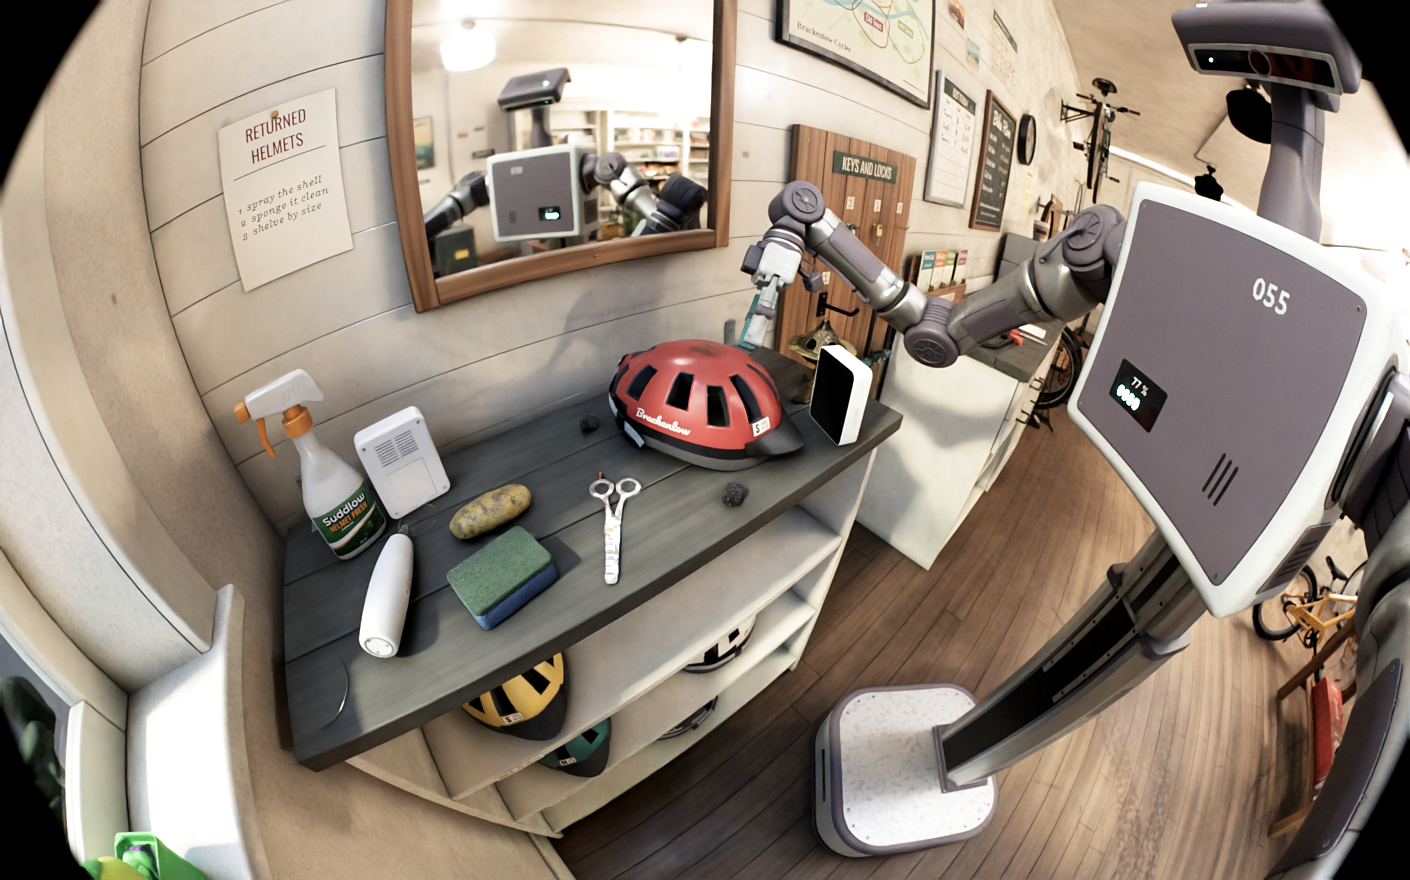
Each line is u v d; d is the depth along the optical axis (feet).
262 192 0.769
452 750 1.506
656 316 2.317
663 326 2.384
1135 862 1.413
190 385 0.799
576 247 1.758
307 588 1.103
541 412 2.123
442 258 1.399
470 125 1.183
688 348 1.826
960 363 3.839
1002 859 2.102
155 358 0.567
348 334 1.288
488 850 1.523
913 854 2.374
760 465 1.806
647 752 3.056
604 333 2.152
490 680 1.027
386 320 1.382
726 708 3.424
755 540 2.750
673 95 1.626
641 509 1.577
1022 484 6.480
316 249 1.038
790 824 2.757
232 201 0.690
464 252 1.449
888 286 1.986
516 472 1.718
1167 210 0.604
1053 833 2.136
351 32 0.663
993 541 5.433
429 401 1.676
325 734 0.722
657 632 2.188
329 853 0.516
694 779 3.119
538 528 1.473
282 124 0.690
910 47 2.322
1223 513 0.503
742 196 2.262
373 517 1.312
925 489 4.722
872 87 2.398
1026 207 6.342
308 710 0.758
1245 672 2.471
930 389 4.229
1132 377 0.856
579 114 1.430
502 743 1.592
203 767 0.292
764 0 1.559
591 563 1.363
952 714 2.776
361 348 1.354
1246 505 0.432
